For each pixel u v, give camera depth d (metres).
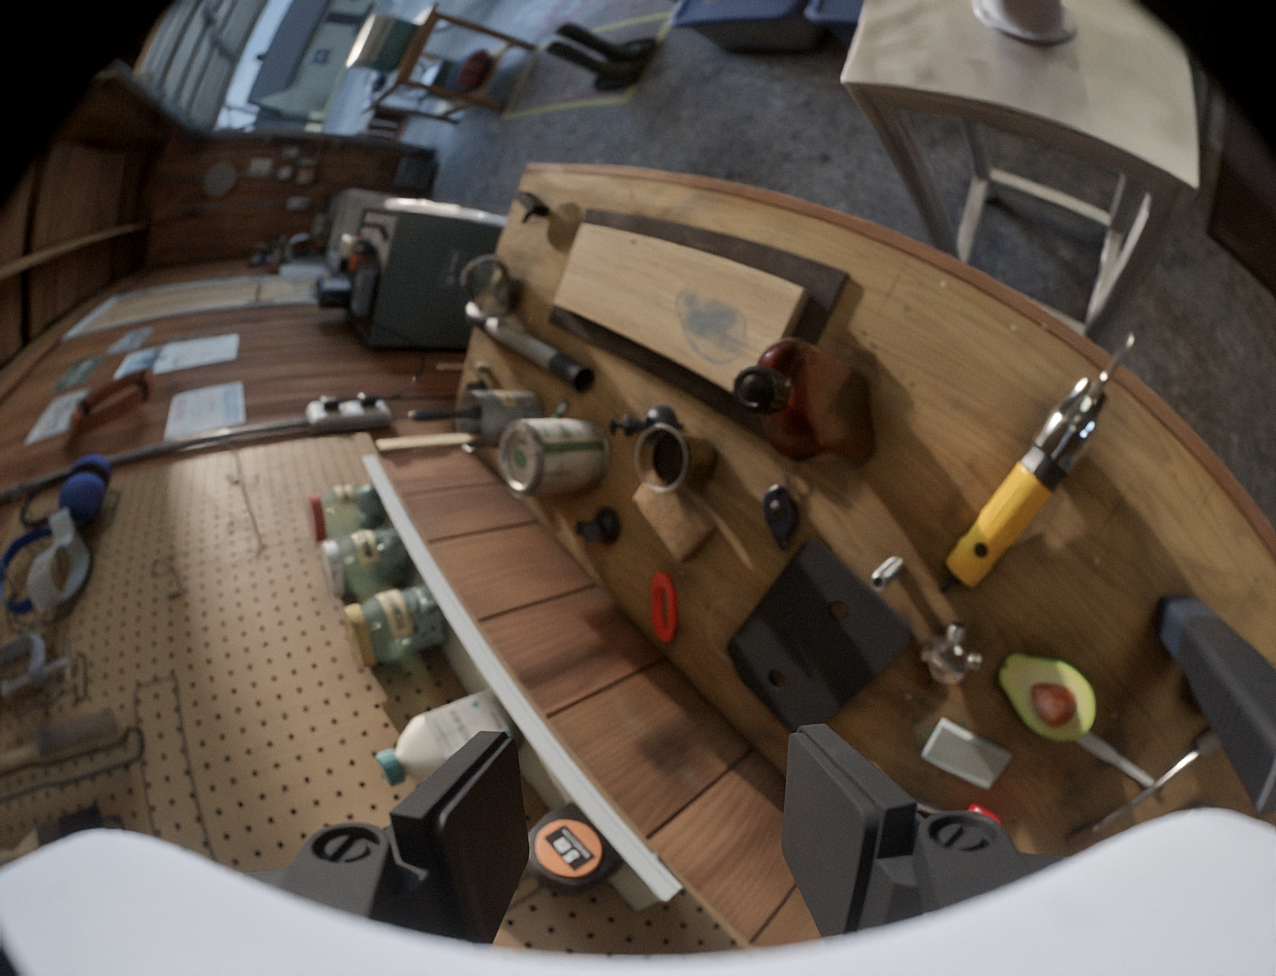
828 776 0.064
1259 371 0.319
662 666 0.661
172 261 1.601
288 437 0.713
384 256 1.039
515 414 0.703
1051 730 0.301
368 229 1.158
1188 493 0.203
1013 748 0.361
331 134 1.871
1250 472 0.423
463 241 1.127
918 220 0.899
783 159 1.077
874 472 0.419
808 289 0.406
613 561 0.705
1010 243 0.752
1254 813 0.127
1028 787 0.350
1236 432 0.435
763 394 0.260
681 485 0.575
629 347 0.584
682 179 0.458
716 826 0.485
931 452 0.375
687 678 0.655
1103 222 0.477
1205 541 0.195
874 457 0.415
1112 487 0.259
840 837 0.057
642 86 1.275
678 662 0.660
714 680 0.621
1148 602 0.248
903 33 0.199
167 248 1.484
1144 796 0.239
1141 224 0.200
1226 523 0.175
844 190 1.001
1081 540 0.290
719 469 0.543
